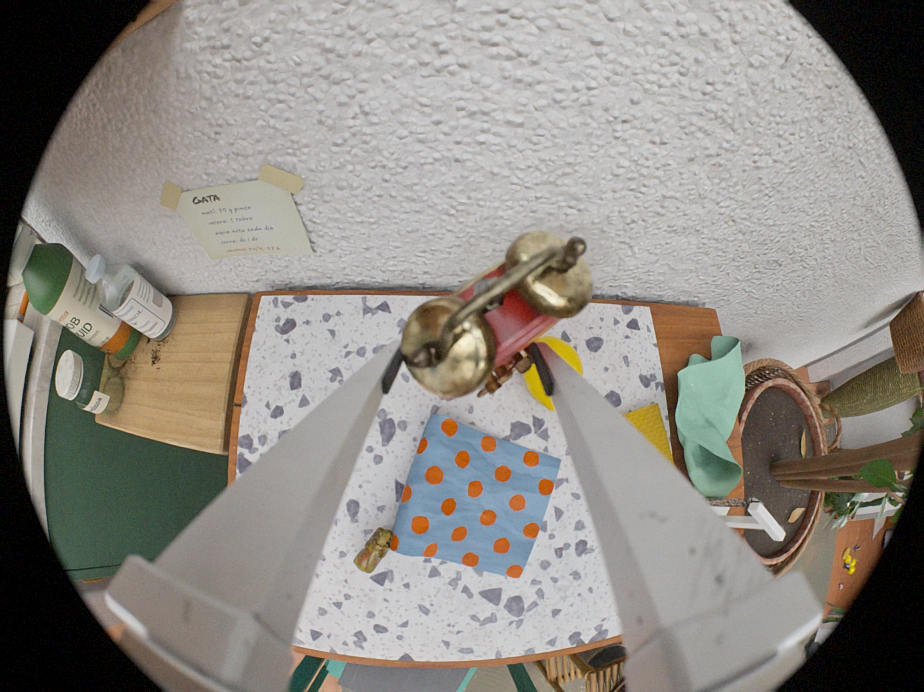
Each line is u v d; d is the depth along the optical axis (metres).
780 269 0.313
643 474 0.054
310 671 0.271
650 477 0.053
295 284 0.366
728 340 0.339
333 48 0.127
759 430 0.450
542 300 0.100
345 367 0.321
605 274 0.357
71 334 0.248
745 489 0.410
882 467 0.127
